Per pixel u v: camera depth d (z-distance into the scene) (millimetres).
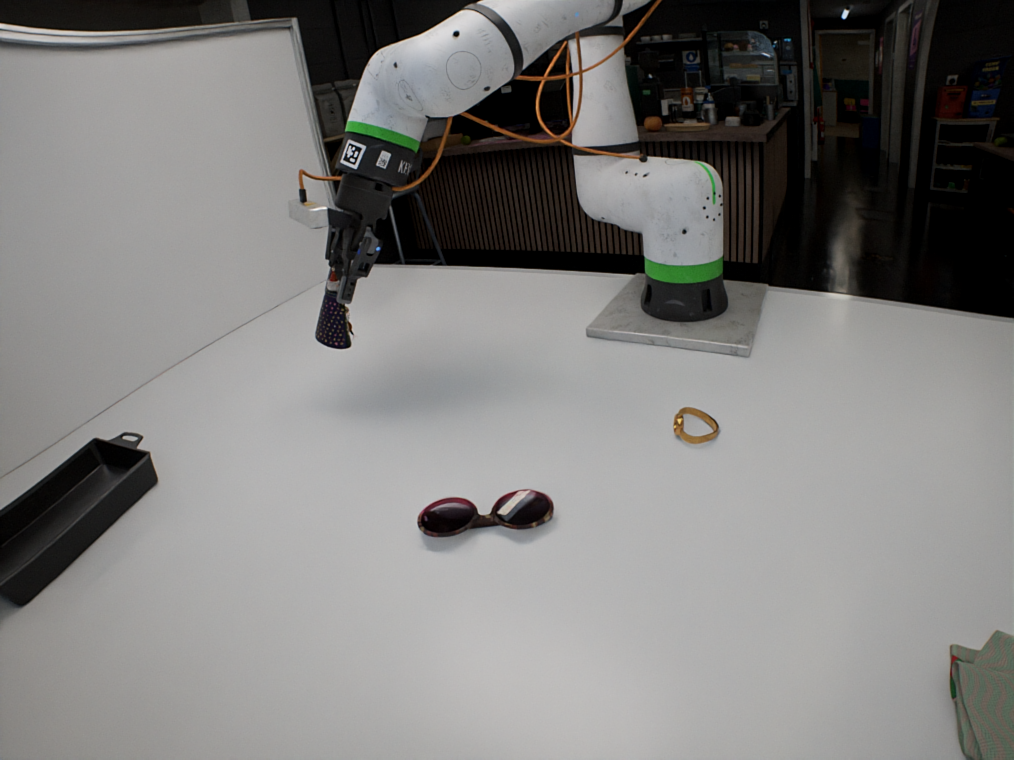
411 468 659
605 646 410
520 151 3028
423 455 679
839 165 6007
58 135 779
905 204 4170
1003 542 393
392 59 552
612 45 799
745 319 836
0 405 767
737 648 384
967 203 2887
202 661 429
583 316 976
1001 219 2580
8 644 452
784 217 4032
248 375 980
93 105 819
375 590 496
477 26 514
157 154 964
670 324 858
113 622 472
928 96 4217
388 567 521
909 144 4752
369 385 866
